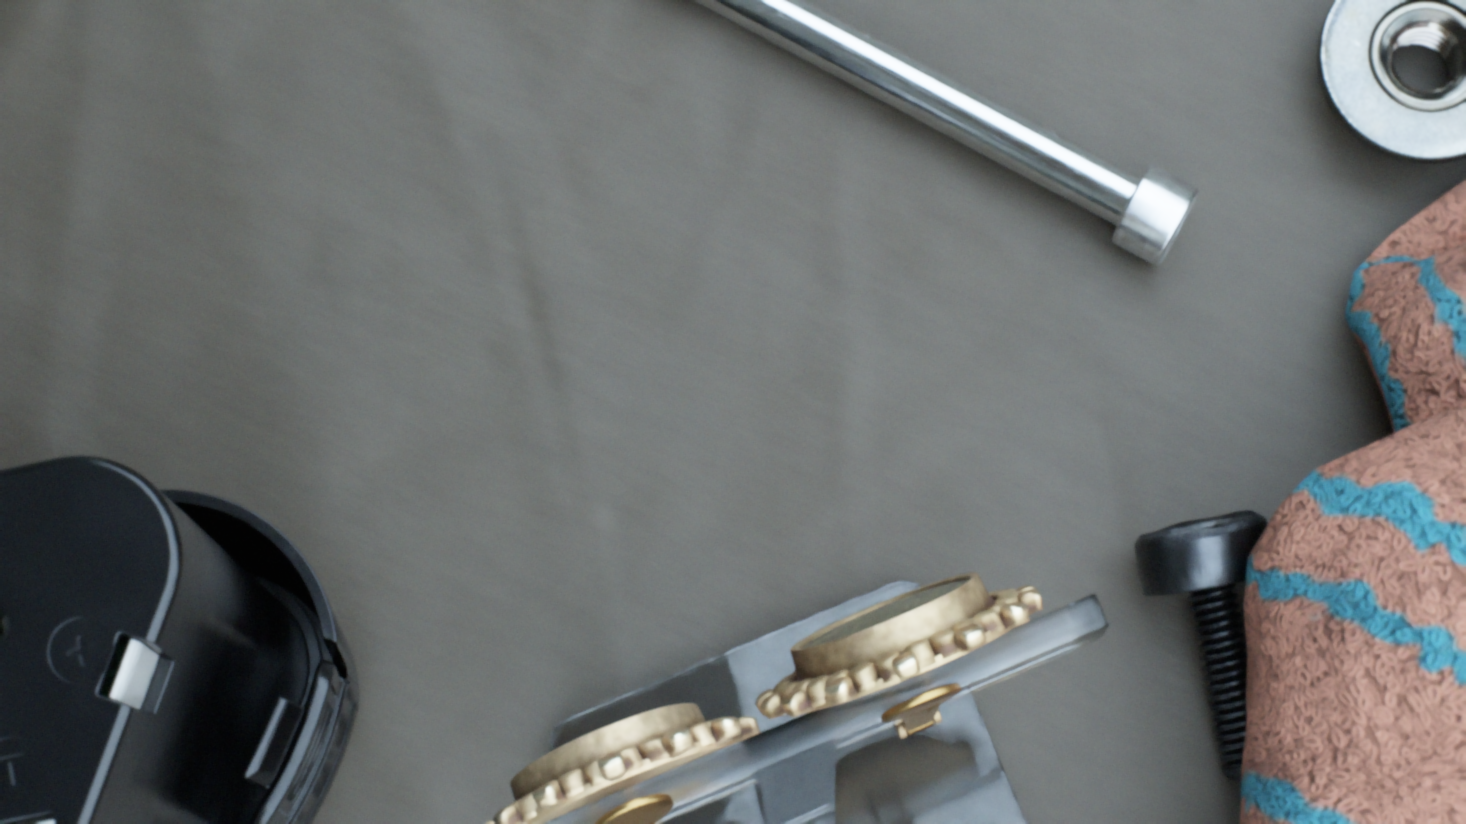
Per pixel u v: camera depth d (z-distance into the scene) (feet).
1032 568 1.362
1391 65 1.377
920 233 1.394
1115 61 1.407
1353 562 1.246
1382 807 1.218
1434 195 1.392
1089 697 1.351
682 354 1.385
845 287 1.389
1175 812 1.341
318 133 1.409
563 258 1.398
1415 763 1.220
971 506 1.369
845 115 1.405
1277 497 1.367
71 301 1.396
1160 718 1.348
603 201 1.401
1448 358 1.303
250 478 1.377
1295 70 1.406
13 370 1.390
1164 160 1.397
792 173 1.400
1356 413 1.374
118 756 1.069
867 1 1.417
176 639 1.097
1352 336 1.380
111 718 1.066
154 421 1.383
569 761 1.060
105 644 1.073
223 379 1.386
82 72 1.417
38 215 1.404
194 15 1.422
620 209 1.399
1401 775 1.220
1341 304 1.384
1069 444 1.374
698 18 1.417
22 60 1.419
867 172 1.400
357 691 1.343
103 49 1.418
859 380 1.381
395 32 1.420
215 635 1.152
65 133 1.411
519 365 1.384
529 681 1.356
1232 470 1.370
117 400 1.386
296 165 1.406
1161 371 1.379
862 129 1.404
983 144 1.379
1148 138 1.399
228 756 1.235
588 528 1.370
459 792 1.346
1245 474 1.370
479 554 1.369
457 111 1.411
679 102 1.410
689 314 1.388
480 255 1.395
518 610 1.362
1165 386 1.377
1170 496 1.368
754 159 1.403
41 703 1.068
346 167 1.406
